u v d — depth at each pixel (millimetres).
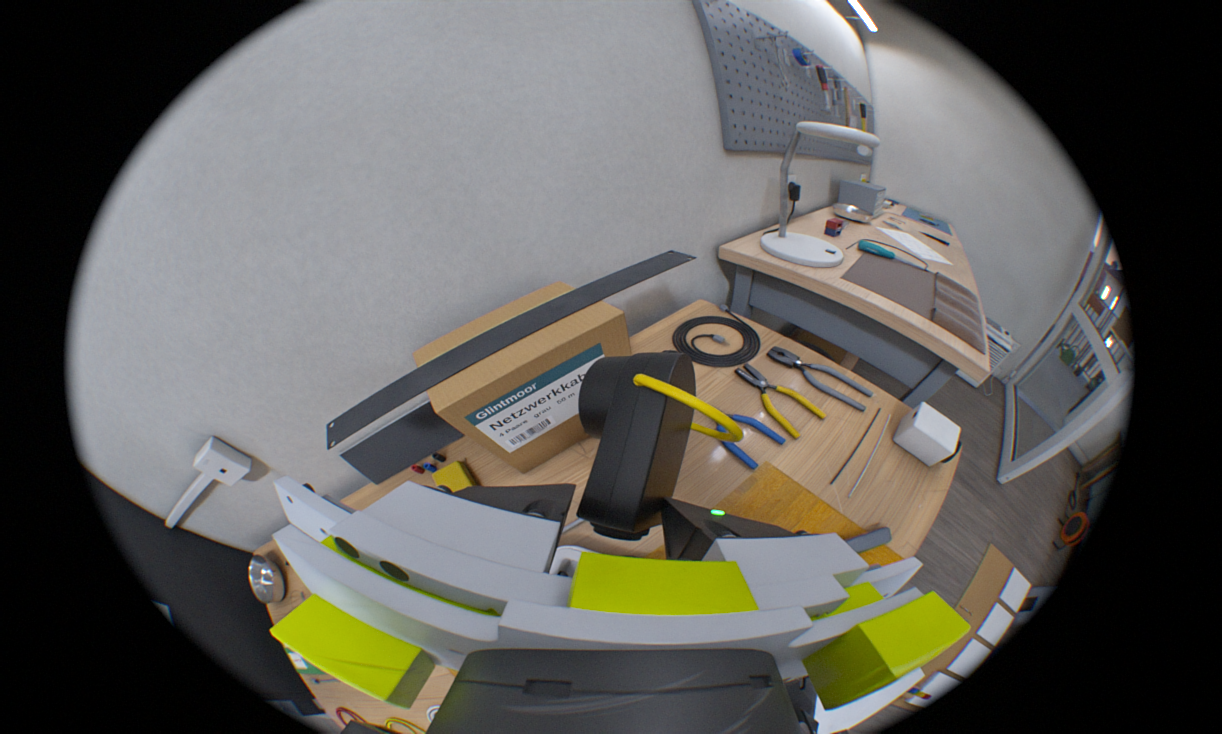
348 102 103
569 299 313
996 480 473
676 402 126
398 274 270
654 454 104
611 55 182
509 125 219
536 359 256
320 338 248
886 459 275
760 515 276
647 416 112
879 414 328
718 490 313
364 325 278
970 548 336
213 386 160
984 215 490
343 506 58
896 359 387
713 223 513
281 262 173
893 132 612
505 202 288
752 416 381
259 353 199
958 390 921
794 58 232
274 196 126
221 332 152
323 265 208
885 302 346
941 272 394
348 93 94
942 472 221
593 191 339
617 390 124
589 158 299
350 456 343
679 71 233
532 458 356
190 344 121
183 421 126
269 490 264
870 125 628
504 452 314
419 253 271
